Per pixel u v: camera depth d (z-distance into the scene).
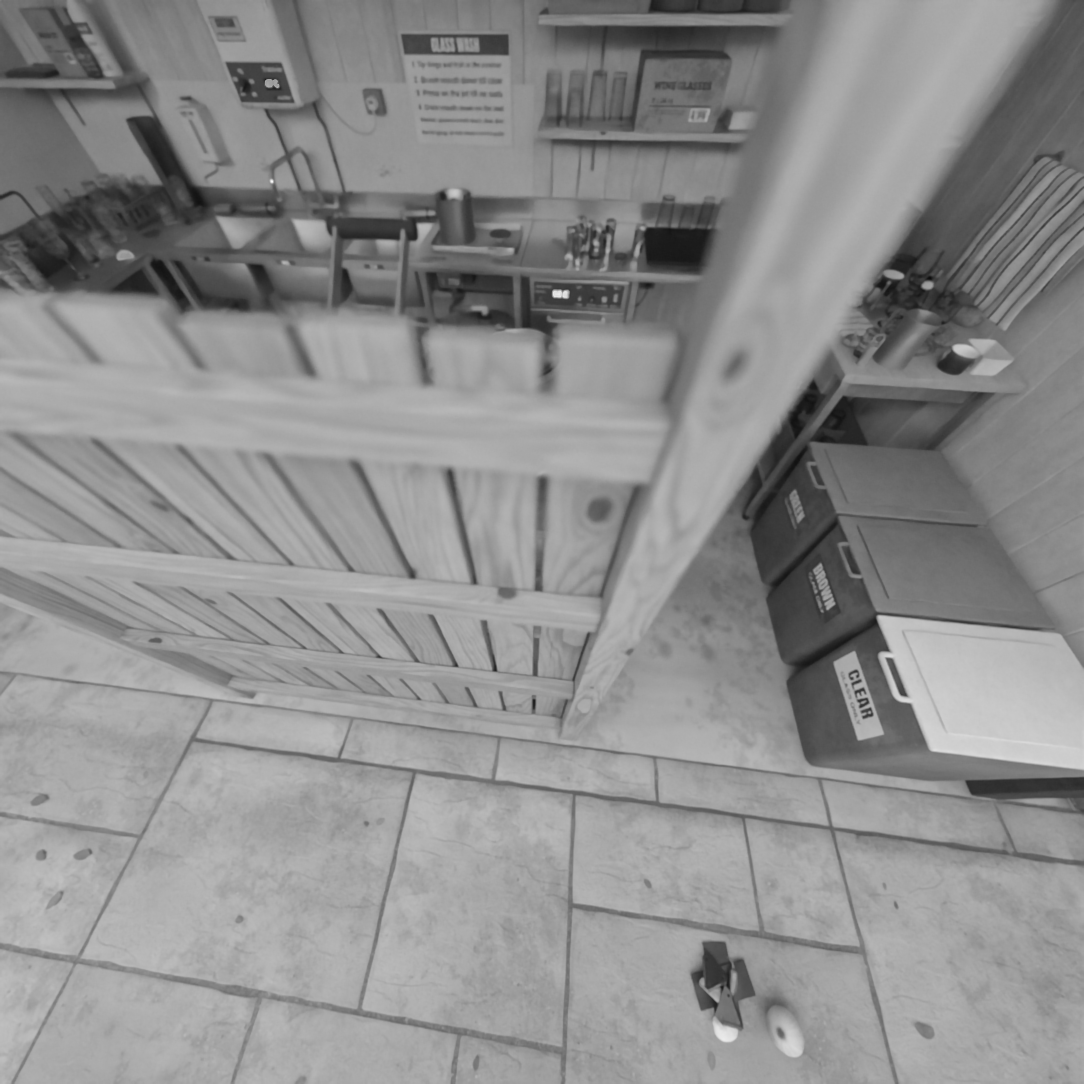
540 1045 1.151
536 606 0.640
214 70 1.961
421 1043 1.152
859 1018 1.173
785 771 1.522
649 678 1.718
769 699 1.667
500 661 0.996
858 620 1.328
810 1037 1.153
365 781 1.515
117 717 1.647
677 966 1.235
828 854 1.385
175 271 2.180
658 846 1.400
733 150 1.977
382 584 0.664
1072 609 1.239
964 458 1.612
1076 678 1.118
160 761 1.557
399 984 1.219
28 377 0.365
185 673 1.381
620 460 0.357
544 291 2.025
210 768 1.543
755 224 0.204
